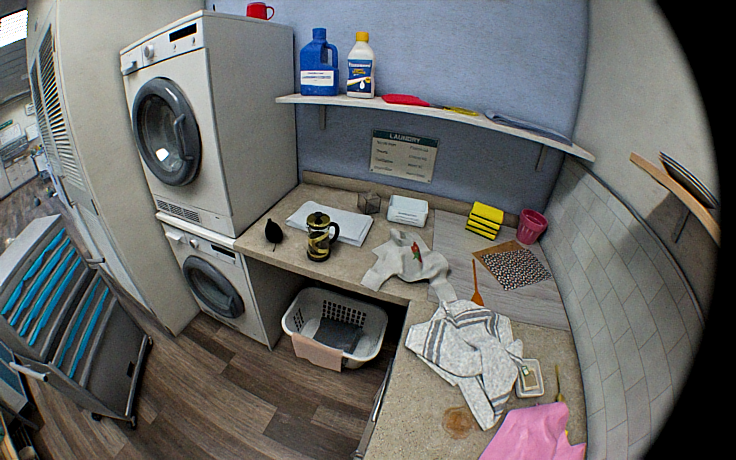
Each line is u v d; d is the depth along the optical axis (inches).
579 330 18.50
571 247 25.10
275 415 43.27
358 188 49.91
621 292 13.03
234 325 59.32
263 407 44.65
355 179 49.44
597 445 6.70
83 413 32.17
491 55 28.07
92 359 30.37
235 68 28.86
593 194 21.10
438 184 43.20
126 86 31.85
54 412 28.00
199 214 39.77
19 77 91.82
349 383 49.99
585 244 21.77
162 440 34.06
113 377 34.91
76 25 19.14
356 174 49.35
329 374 52.04
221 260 44.13
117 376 36.32
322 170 52.09
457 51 30.22
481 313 23.03
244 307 51.27
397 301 28.76
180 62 25.39
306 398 46.96
